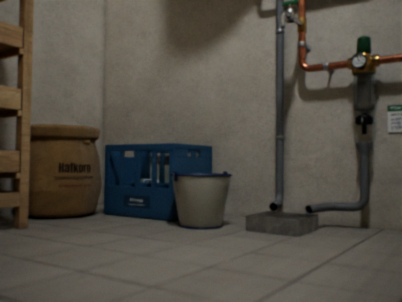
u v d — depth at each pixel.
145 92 2.313
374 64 1.588
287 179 1.844
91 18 2.428
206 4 2.114
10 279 0.876
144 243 1.287
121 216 1.931
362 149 1.592
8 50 1.583
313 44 1.803
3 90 1.487
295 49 1.847
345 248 1.240
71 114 2.302
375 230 1.592
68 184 1.802
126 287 0.830
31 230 1.508
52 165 1.790
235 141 1.994
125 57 2.406
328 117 1.756
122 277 0.900
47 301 0.741
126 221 1.766
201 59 2.118
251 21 1.971
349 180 1.700
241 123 1.980
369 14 1.682
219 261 1.058
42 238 1.353
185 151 1.852
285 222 1.462
